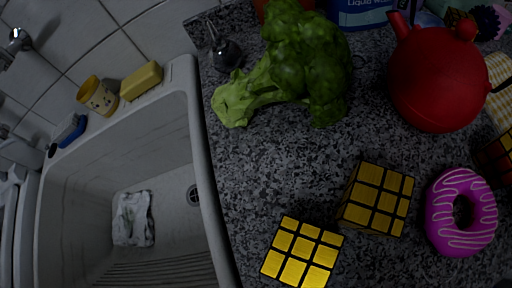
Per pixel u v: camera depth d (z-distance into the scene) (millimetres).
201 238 506
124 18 283
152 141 466
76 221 432
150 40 346
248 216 224
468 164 187
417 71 159
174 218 549
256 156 256
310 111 195
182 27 351
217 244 216
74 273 340
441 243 141
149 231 525
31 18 177
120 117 363
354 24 309
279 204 224
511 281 365
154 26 325
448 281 138
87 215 485
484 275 123
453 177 159
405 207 143
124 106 369
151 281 354
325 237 149
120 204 581
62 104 358
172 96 370
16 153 381
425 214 165
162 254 484
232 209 232
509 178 129
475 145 193
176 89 358
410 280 153
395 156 218
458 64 129
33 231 299
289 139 257
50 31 219
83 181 502
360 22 305
